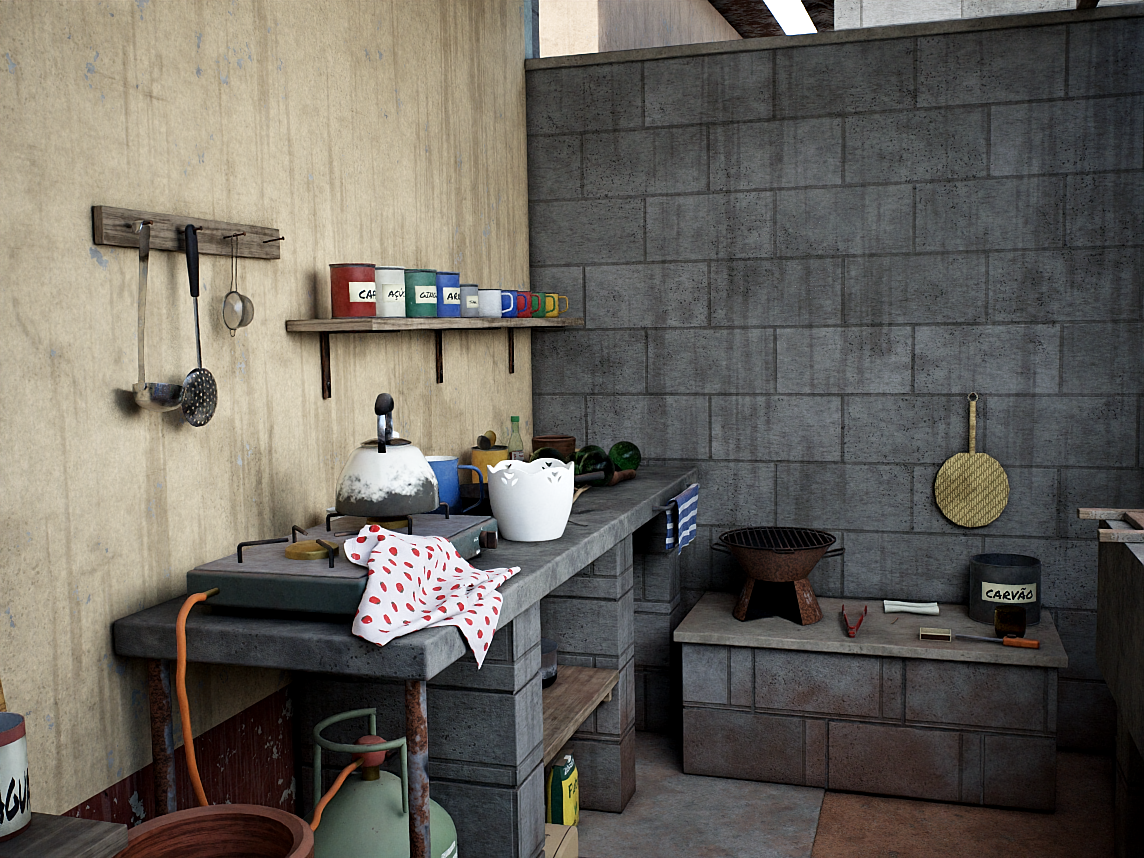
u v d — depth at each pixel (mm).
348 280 2331
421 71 2930
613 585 2920
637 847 2785
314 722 2340
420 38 2922
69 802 1751
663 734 3544
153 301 1928
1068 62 3201
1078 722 3351
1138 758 2537
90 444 1787
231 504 2150
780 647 3089
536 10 3774
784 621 3259
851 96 3383
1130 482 3251
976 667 2961
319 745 1984
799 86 3425
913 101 3332
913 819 2931
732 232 3524
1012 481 3345
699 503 3632
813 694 3095
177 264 1989
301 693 2343
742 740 3167
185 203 2008
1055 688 2907
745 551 3205
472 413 3279
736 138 3494
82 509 1771
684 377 3610
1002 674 2943
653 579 3514
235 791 2171
